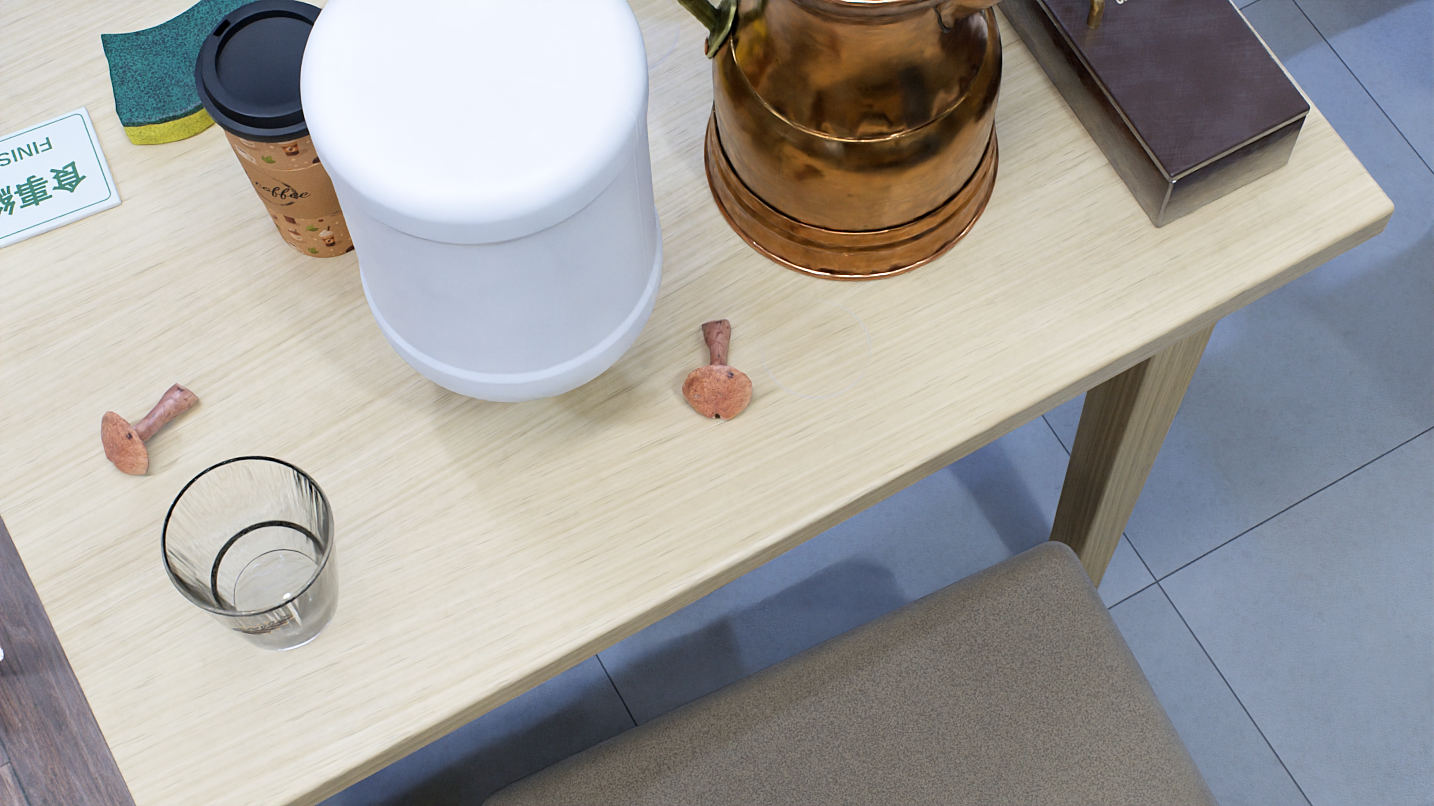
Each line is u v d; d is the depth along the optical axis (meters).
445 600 1.207
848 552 1.984
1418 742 1.906
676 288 1.282
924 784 1.447
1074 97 1.314
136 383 1.262
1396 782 1.892
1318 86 2.175
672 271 1.287
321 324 1.276
